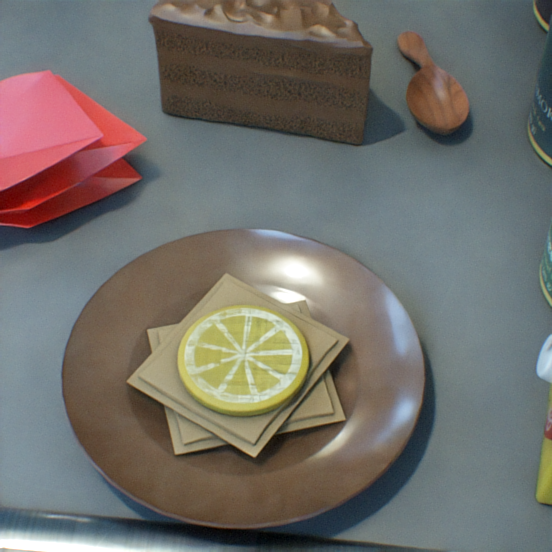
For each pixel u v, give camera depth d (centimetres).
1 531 50.4
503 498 51.9
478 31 70.0
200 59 62.1
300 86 62.1
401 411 52.5
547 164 63.4
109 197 62.1
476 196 62.3
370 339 55.1
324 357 54.0
